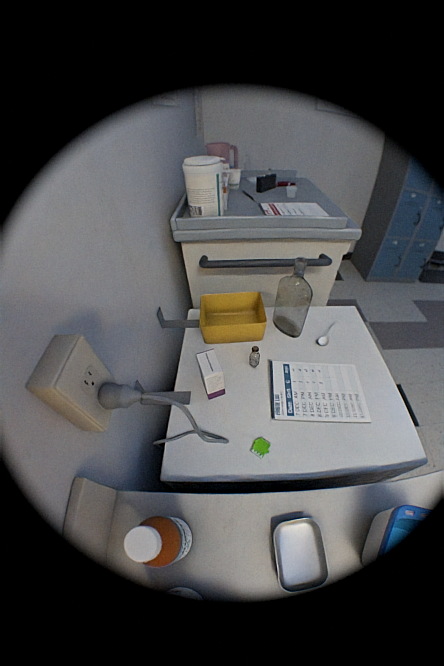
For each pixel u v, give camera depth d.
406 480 0.329
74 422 0.268
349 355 0.573
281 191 0.898
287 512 0.315
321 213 0.700
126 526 0.302
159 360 0.634
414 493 0.314
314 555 0.272
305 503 0.321
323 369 0.537
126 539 0.192
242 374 0.543
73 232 0.279
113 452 0.371
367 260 2.163
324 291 0.851
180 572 0.263
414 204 1.617
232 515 0.314
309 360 0.566
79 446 0.284
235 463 0.414
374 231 1.998
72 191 0.267
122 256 0.424
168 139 0.694
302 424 0.460
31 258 0.211
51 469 0.227
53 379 0.208
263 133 1.642
